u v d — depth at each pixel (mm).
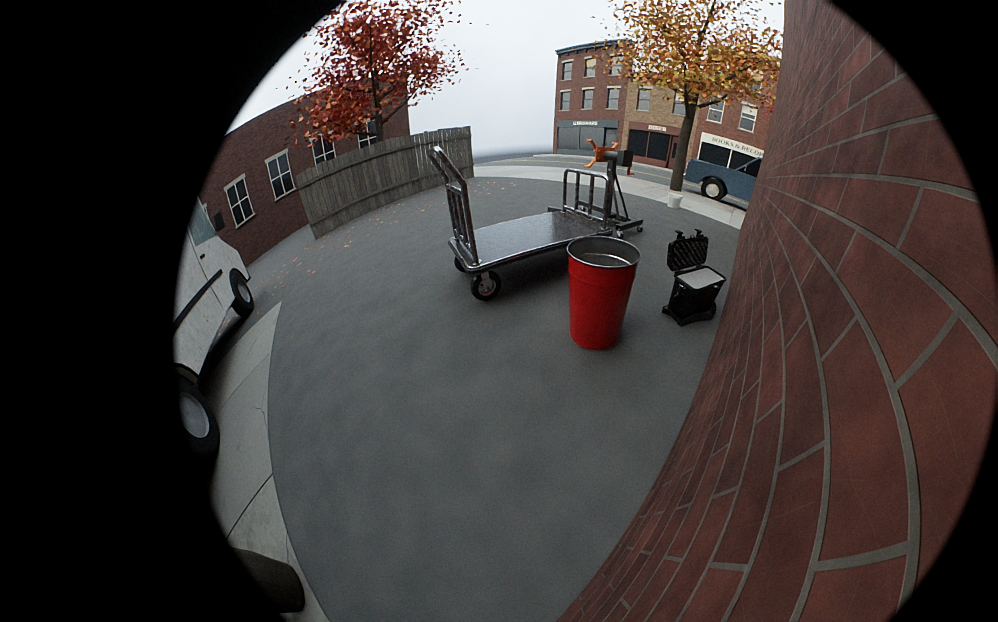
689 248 1298
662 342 1270
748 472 231
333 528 384
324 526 367
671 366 1153
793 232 428
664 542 314
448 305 1379
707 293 1319
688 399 1018
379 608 241
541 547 569
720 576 134
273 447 454
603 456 822
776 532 117
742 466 257
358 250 2145
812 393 182
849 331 147
